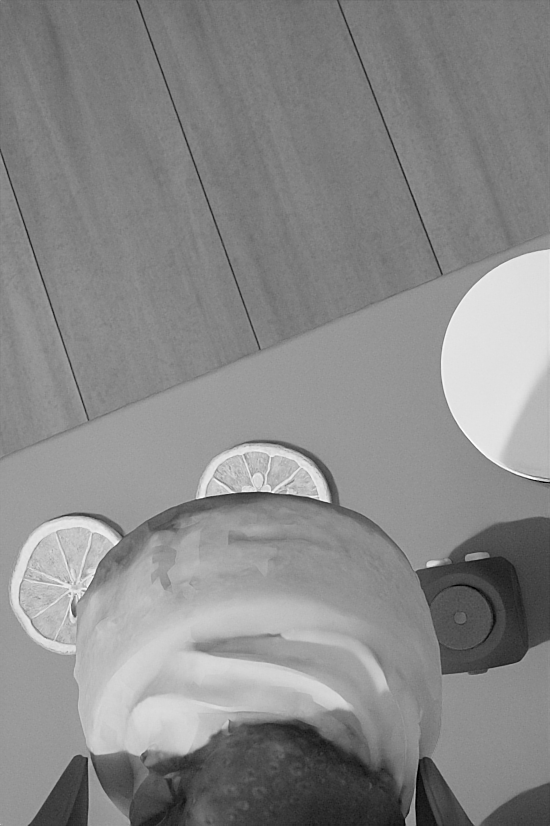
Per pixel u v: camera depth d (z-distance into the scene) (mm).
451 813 271
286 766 269
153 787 279
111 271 1353
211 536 289
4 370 1374
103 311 1351
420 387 516
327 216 1301
